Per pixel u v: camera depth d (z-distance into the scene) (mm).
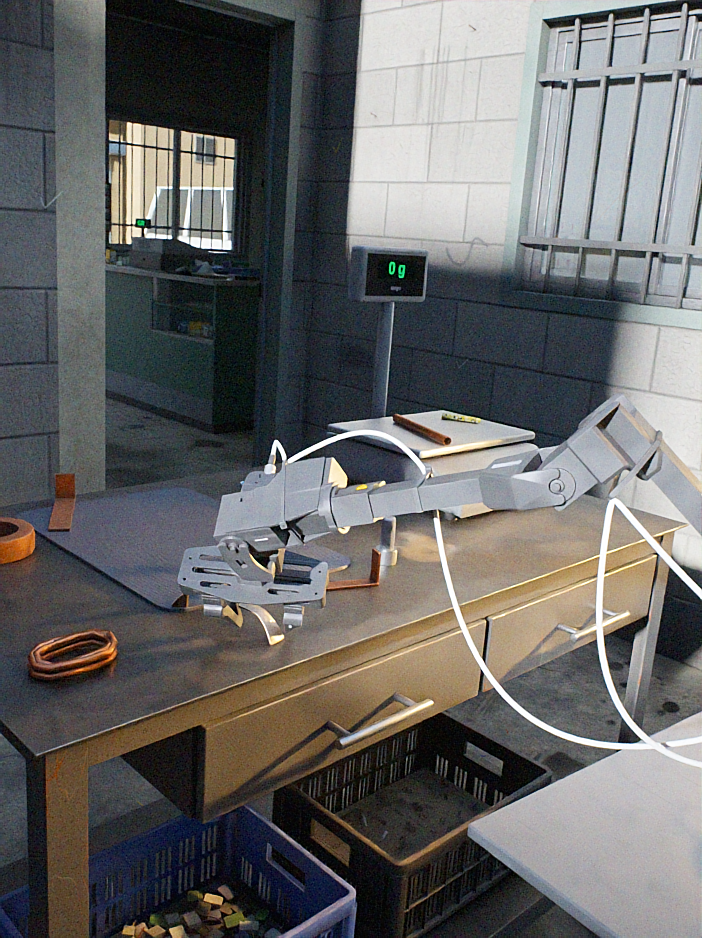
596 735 2419
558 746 2352
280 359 3931
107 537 1254
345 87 3647
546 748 2339
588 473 658
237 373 5612
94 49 2475
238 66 7611
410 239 3497
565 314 3038
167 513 1376
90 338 2664
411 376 3584
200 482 1570
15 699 827
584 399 3026
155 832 1350
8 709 810
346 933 1253
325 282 3878
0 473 2569
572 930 1717
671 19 2713
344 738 981
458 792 1685
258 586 901
